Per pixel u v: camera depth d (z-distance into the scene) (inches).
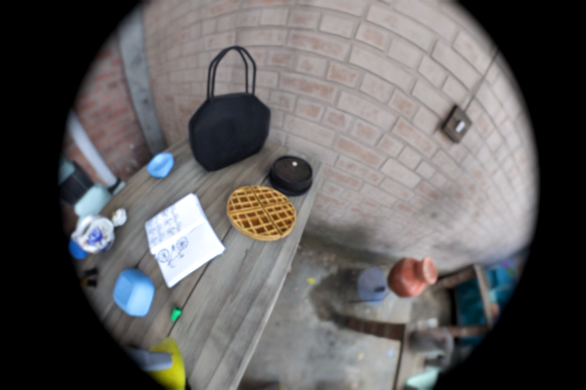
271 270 10.36
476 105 6.86
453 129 10.77
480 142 9.04
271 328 27.32
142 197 10.11
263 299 8.42
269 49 14.08
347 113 17.94
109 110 12.62
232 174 16.70
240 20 10.56
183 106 25.98
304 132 22.44
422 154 16.53
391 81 12.21
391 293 39.77
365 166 22.50
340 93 16.30
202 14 8.98
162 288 5.76
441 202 19.50
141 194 10.25
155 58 15.53
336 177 26.33
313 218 37.92
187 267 7.78
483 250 19.34
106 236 4.25
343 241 41.26
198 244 9.54
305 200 16.61
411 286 19.58
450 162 14.27
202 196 13.38
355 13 7.50
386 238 33.65
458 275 30.30
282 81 17.40
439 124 12.25
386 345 22.71
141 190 10.56
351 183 25.98
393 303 36.25
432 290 38.90
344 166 24.05
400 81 11.62
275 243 12.22
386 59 10.55
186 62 16.75
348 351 22.75
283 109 20.66
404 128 15.56
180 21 9.19
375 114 16.27
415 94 11.69
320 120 20.18
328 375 16.01
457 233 21.70
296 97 18.77
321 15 8.94
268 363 17.99
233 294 8.03
